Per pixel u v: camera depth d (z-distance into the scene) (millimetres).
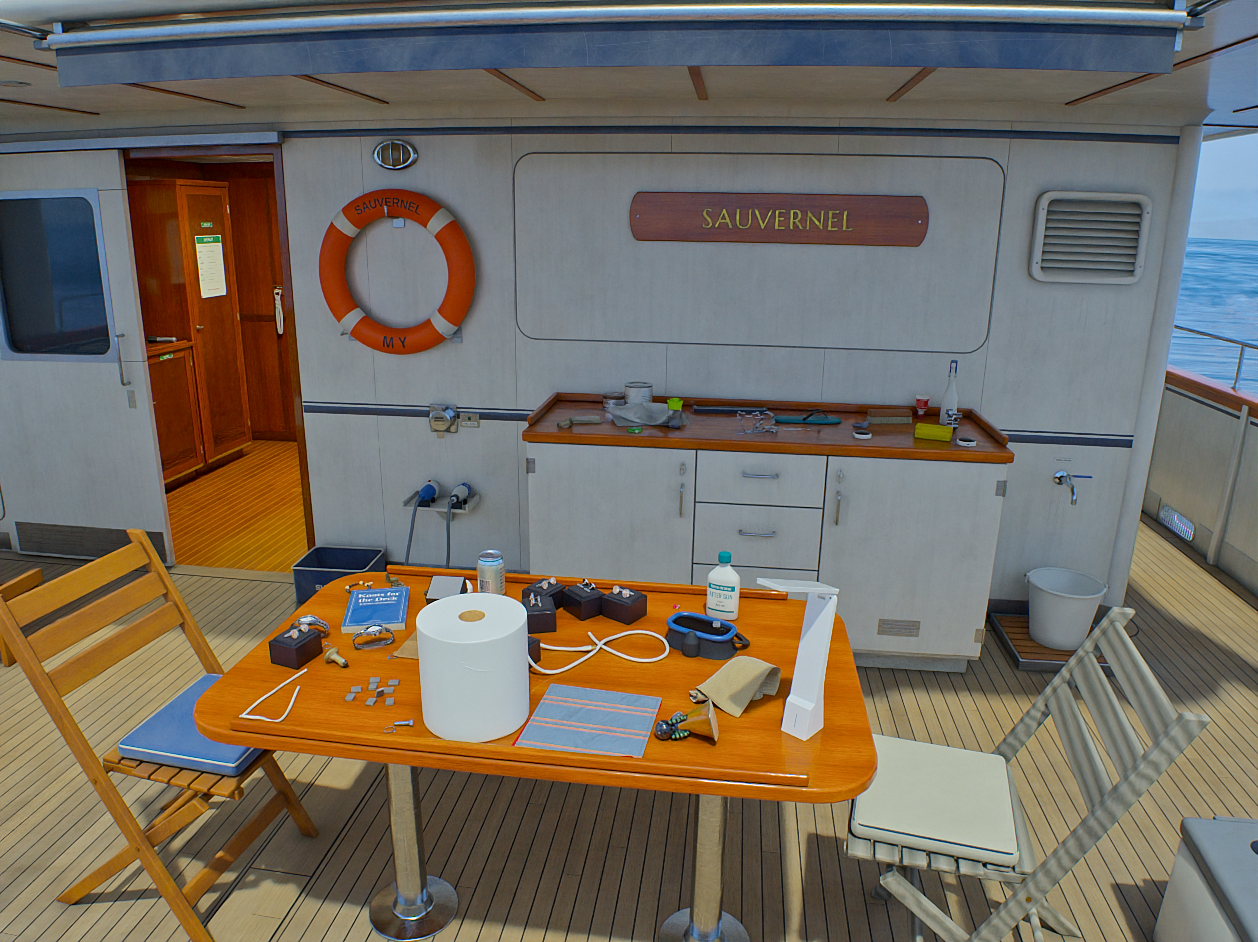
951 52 1578
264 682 1686
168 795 2442
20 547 4155
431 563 3912
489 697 1485
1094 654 1806
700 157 3274
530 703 1633
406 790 1926
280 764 2608
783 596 2091
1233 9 1630
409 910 2013
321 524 3934
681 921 2022
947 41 1574
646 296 3447
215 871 1996
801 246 3314
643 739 1519
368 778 2552
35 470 4019
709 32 1626
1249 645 3396
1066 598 3197
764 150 3241
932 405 3418
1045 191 3144
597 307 3485
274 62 1749
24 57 2255
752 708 1624
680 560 3145
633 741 1513
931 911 1616
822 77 2666
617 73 2667
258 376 6339
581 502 3135
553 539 3190
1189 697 3015
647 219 3348
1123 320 3229
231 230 6058
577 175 3353
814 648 1519
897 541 3017
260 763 1874
